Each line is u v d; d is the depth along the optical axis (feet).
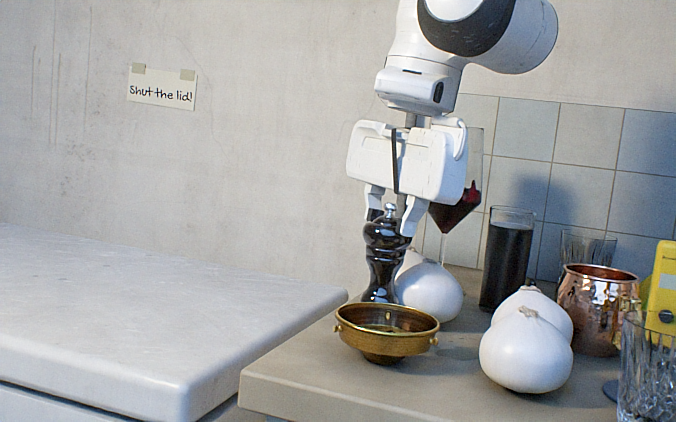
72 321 2.983
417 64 2.558
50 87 5.050
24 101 5.141
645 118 3.724
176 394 2.473
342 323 2.327
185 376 2.531
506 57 2.379
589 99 3.836
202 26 4.593
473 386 2.274
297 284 3.987
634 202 3.780
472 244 4.096
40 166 5.146
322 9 4.305
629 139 3.760
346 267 4.407
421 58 2.555
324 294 3.835
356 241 4.368
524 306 2.271
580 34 3.822
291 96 4.427
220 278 3.941
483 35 2.179
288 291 3.819
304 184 4.452
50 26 5.002
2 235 4.428
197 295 3.562
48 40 5.019
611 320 2.623
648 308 2.276
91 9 4.872
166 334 2.945
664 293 2.242
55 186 5.116
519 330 2.181
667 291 2.239
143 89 4.778
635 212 3.783
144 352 2.719
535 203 3.954
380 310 2.589
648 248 3.777
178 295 3.527
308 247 4.482
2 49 5.165
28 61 5.095
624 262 3.824
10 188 5.259
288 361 2.323
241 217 4.625
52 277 3.611
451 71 2.586
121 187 4.922
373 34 4.211
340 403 2.104
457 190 2.456
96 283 3.586
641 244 3.787
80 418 2.641
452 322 2.969
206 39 4.592
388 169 2.694
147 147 4.820
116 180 4.931
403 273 2.852
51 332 2.828
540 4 2.376
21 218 5.250
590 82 3.827
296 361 2.330
